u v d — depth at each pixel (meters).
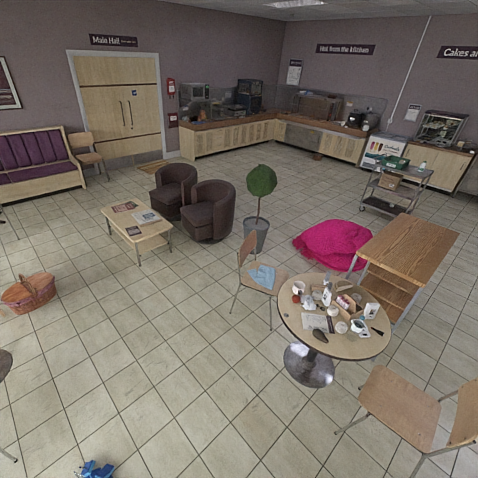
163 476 1.724
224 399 2.120
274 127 7.994
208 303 2.916
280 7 5.158
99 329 2.592
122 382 2.193
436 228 2.499
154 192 4.111
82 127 5.119
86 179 5.463
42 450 1.806
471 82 5.095
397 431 1.595
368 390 1.789
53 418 1.962
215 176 5.873
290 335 2.629
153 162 6.434
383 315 1.938
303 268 3.462
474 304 3.075
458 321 2.863
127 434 1.901
